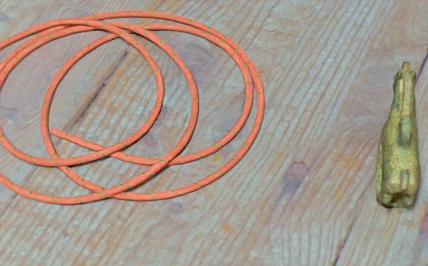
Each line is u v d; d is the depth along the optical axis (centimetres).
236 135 43.9
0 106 45.8
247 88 45.4
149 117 44.4
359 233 40.0
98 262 39.5
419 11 49.1
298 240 39.8
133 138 43.3
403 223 40.2
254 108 45.0
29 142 44.1
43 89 46.4
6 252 40.0
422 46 47.3
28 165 43.2
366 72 46.3
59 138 44.2
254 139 43.4
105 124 44.7
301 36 48.2
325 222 40.4
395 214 40.5
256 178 42.2
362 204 41.0
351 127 43.9
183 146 43.0
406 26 48.4
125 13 49.4
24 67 47.5
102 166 43.0
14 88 46.5
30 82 46.8
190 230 40.4
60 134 43.9
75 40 48.7
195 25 48.6
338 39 47.9
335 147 43.2
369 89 45.5
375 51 47.2
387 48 47.3
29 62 47.7
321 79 46.1
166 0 50.5
